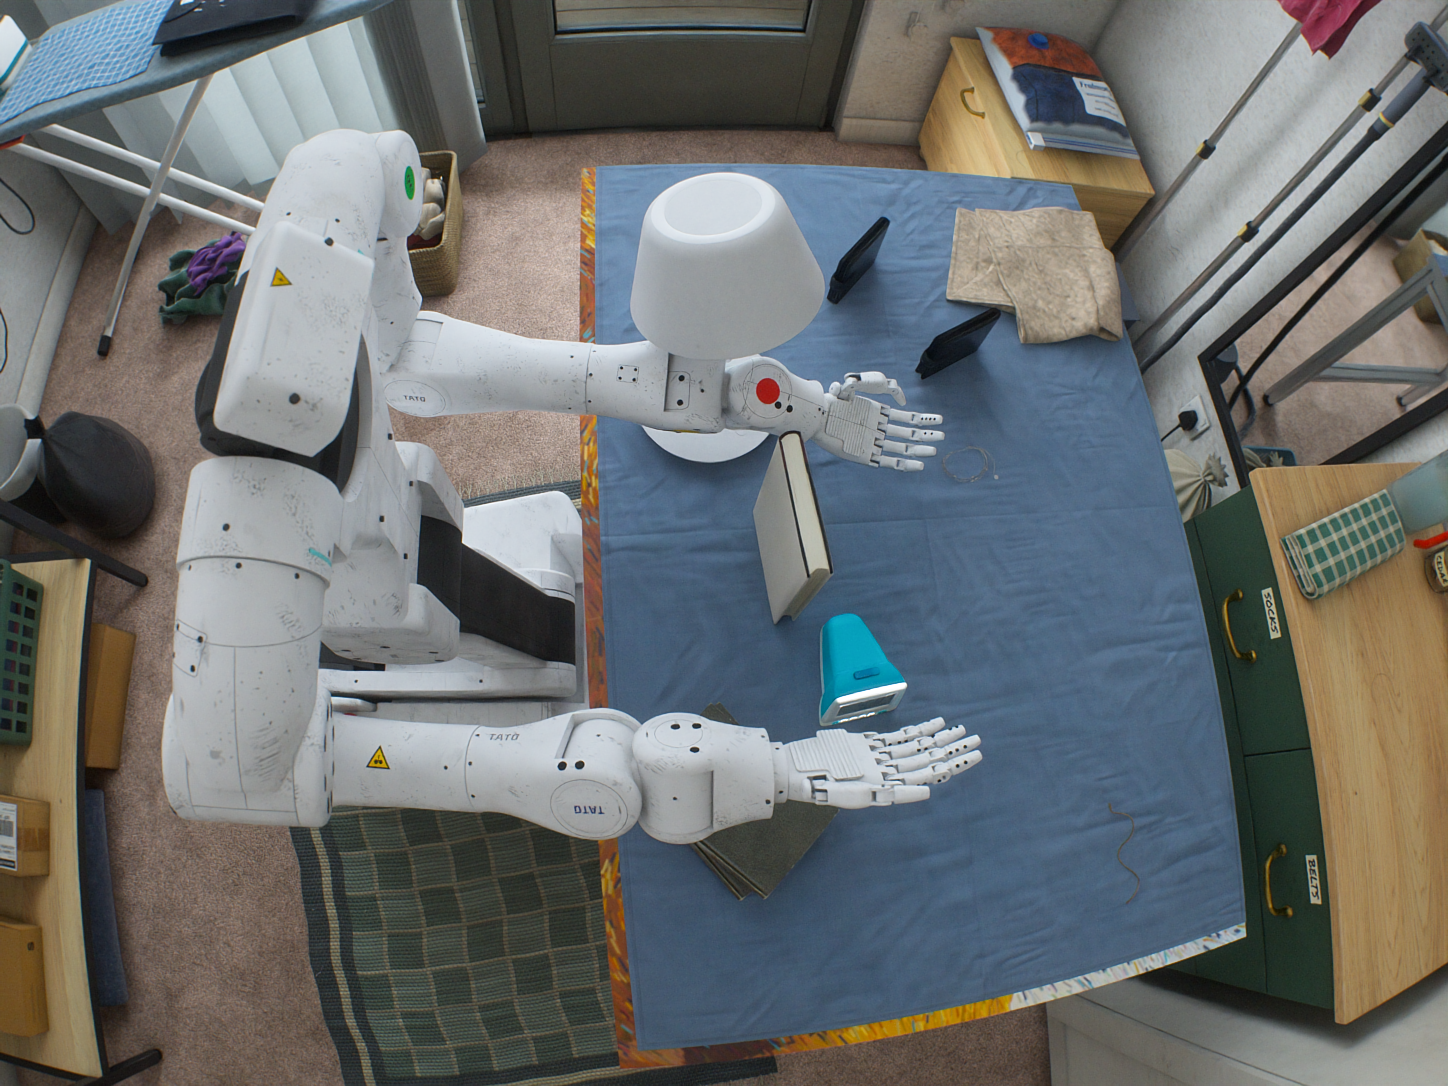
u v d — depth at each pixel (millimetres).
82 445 1386
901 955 811
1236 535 1061
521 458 1800
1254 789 1012
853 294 1089
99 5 1189
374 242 527
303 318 378
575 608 1396
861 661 851
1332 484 1001
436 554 852
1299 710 924
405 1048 1347
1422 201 951
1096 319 1077
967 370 1066
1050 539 995
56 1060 997
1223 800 899
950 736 679
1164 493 1038
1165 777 904
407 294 693
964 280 1115
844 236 1123
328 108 1746
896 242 1130
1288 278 1322
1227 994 1106
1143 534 1013
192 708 368
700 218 670
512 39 1796
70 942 1095
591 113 2086
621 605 914
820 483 988
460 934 1447
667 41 1862
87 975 1093
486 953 1440
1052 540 995
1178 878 861
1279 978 899
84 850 1198
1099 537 1004
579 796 603
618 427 987
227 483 398
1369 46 973
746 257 656
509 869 1504
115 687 1466
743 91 2069
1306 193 1243
